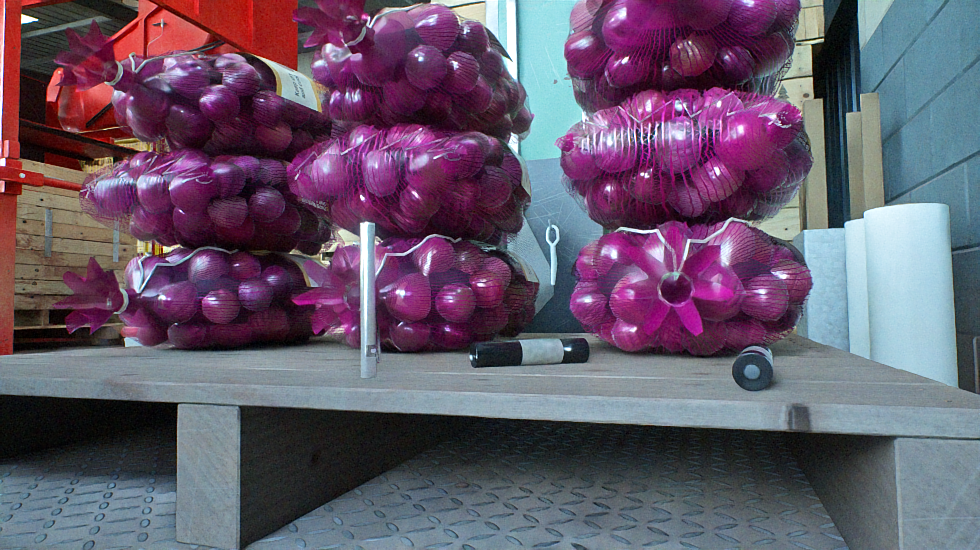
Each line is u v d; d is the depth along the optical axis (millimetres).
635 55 750
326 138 1193
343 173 840
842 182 3201
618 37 761
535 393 467
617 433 1012
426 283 818
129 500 691
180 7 4176
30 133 4900
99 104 6066
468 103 900
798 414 404
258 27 4997
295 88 1095
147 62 978
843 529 543
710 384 504
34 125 4639
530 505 654
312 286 1095
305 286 1126
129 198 978
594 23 787
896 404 395
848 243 1648
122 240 5362
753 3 712
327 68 895
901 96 1863
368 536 572
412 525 599
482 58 910
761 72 816
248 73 1016
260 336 1086
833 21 2874
